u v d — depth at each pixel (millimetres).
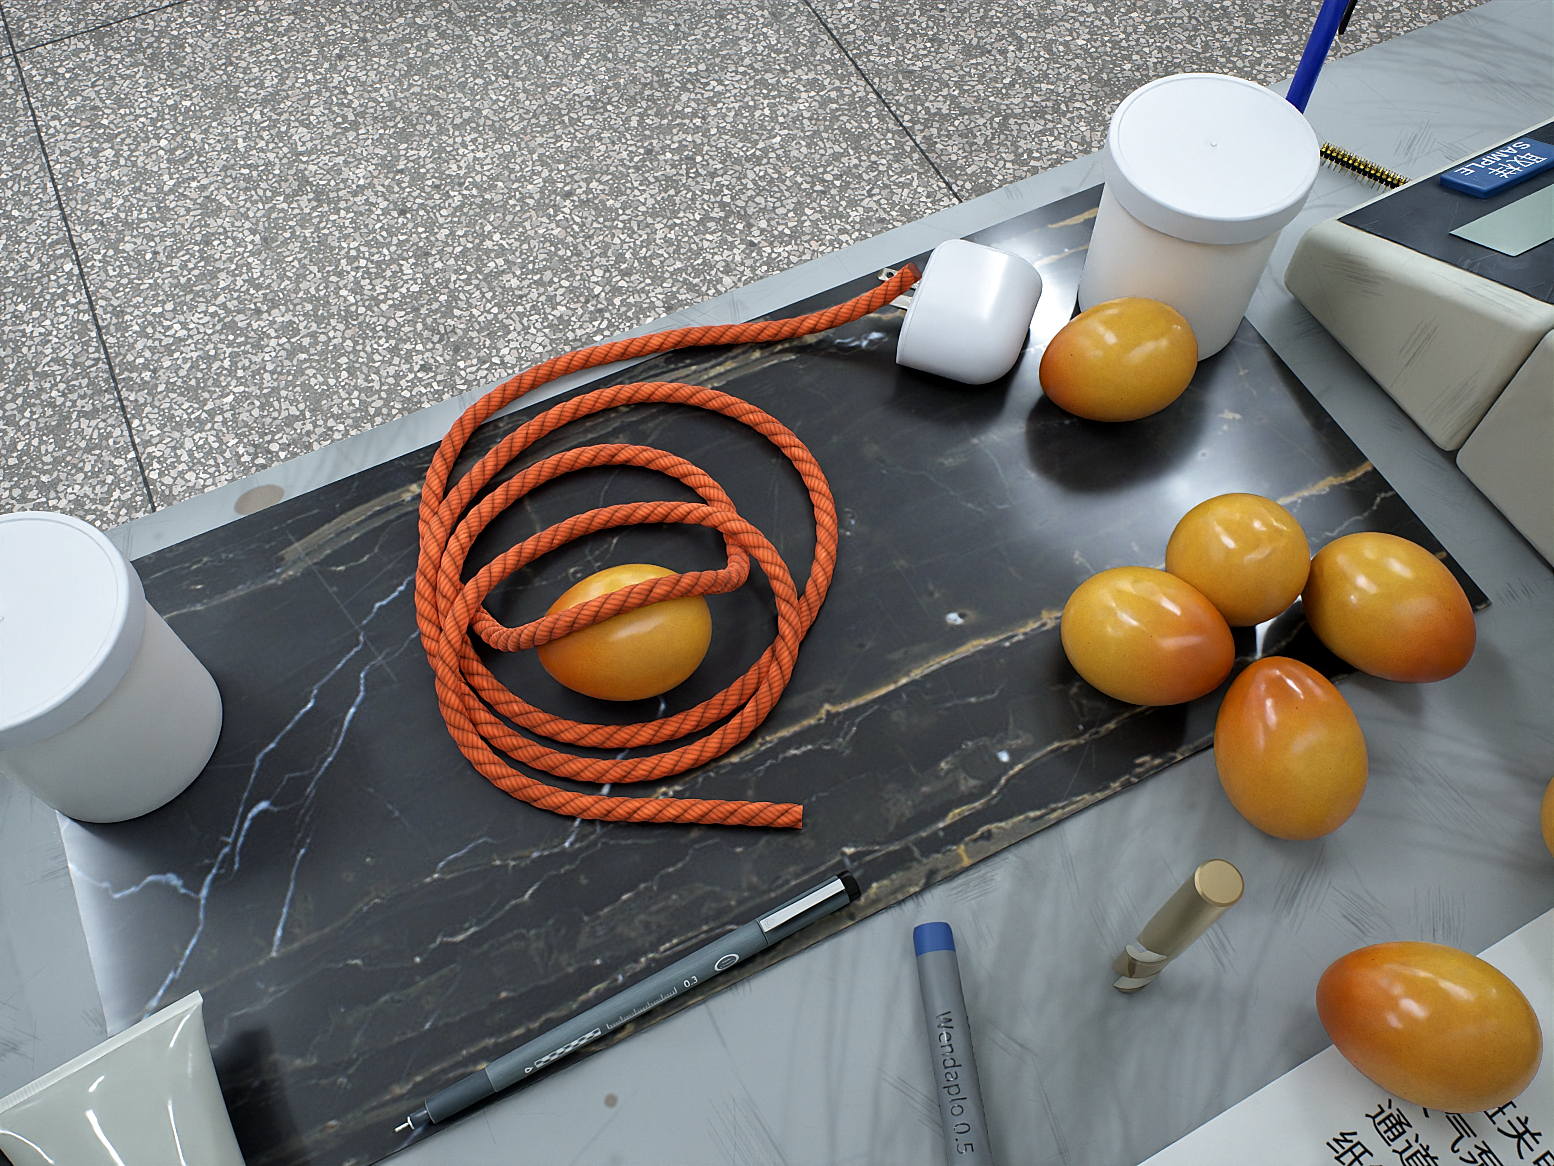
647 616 425
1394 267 477
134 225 1639
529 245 1613
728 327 529
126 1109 359
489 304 1568
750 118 1715
